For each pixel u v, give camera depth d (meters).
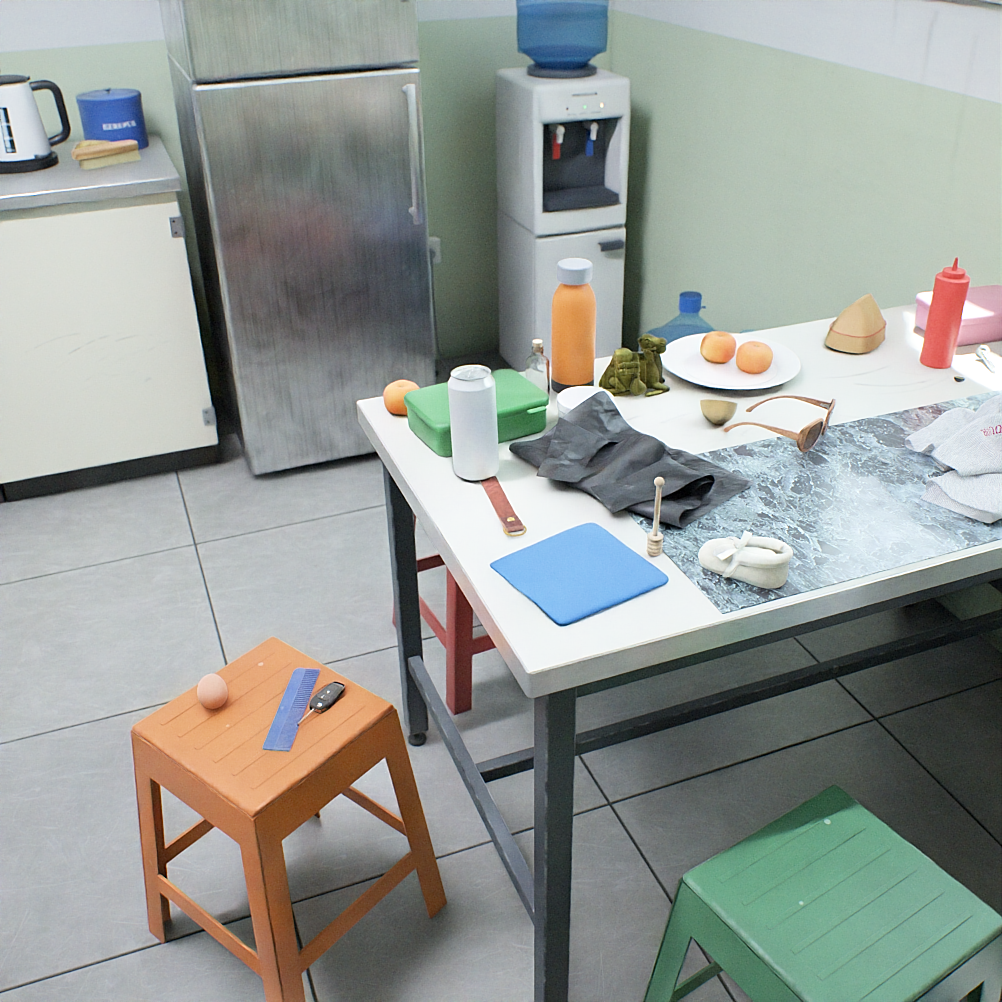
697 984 1.513
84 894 1.830
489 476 1.536
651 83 3.268
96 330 2.778
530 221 3.253
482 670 2.327
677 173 3.233
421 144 2.723
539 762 1.314
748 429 1.673
